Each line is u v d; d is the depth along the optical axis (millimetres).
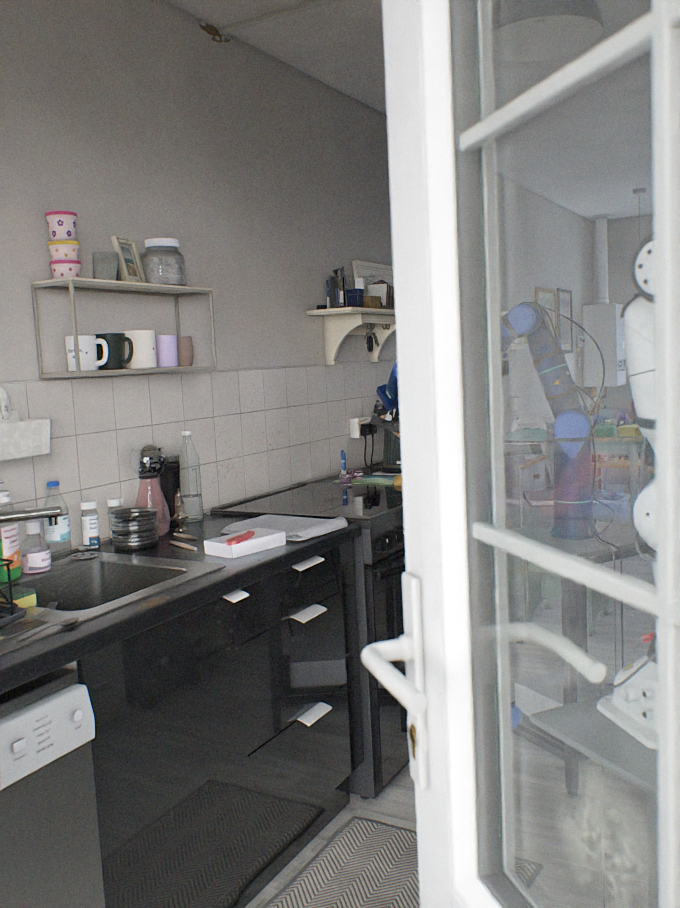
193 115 2772
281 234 3236
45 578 2071
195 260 2789
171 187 2682
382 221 3986
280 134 3222
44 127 2239
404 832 2473
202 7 2709
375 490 3050
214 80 2867
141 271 2461
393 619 2839
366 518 2518
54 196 2271
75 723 1534
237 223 2989
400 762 2717
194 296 2787
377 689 2574
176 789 1834
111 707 1660
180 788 1845
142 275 2461
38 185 2224
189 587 1887
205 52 2823
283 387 3245
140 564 2132
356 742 2570
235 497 2984
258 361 3111
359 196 3783
